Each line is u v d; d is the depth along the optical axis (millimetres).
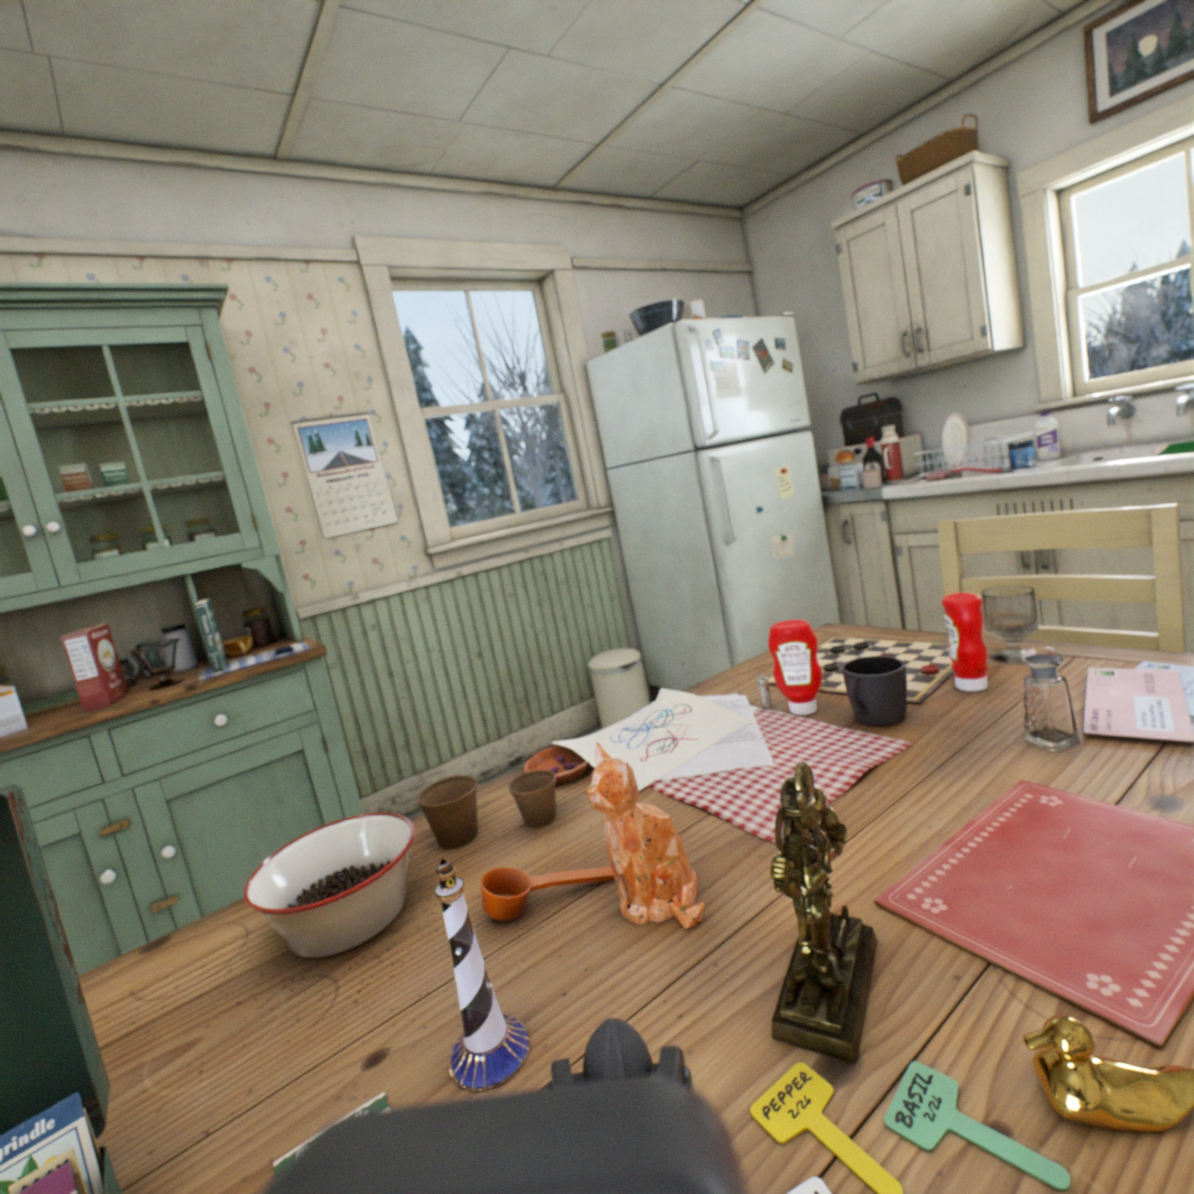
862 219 2926
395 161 2524
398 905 742
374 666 2555
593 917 677
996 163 2614
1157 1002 462
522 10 1866
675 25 2059
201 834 1818
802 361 3678
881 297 2927
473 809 876
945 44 2470
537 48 2038
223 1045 602
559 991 587
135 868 1724
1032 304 2720
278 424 2365
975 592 1439
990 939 544
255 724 1888
